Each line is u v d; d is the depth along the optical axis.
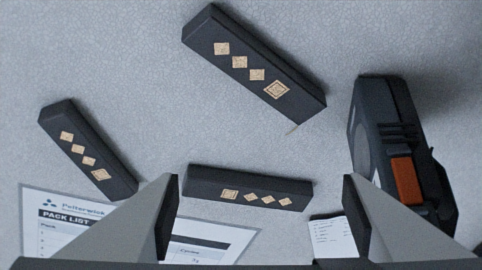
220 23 0.263
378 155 0.267
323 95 0.317
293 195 0.384
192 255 0.480
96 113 0.329
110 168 0.352
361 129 0.298
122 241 0.111
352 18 0.279
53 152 0.358
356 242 0.131
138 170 0.377
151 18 0.274
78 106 0.324
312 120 0.342
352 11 0.275
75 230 0.441
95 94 0.316
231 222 0.437
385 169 0.260
